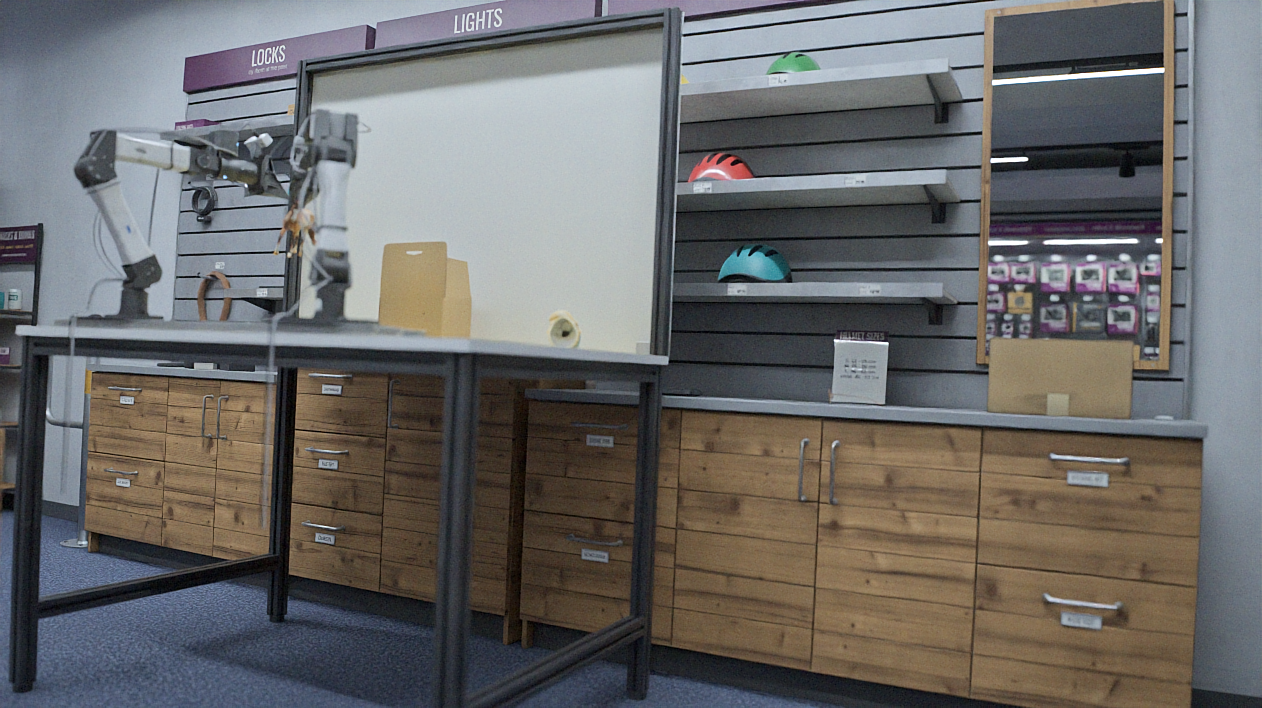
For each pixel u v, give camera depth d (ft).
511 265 9.010
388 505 10.197
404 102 9.648
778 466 8.285
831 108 9.492
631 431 8.935
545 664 6.719
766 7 9.905
